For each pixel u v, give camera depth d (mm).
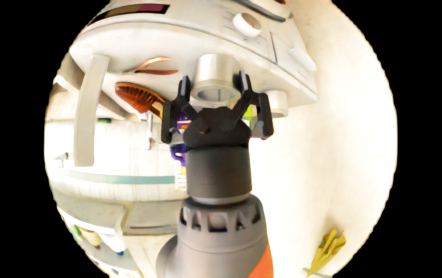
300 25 309
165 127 140
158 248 340
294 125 413
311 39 290
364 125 180
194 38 119
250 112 408
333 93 267
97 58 95
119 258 320
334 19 147
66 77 68
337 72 238
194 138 135
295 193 384
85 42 50
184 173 496
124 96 218
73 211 214
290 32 248
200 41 124
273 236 432
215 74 149
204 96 221
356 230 127
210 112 142
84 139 102
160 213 498
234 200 102
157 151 622
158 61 145
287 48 213
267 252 84
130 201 538
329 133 289
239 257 69
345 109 236
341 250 136
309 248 261
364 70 141
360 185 175
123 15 66
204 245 74
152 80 220
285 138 450
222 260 67
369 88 143
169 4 94
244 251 72
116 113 390
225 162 102
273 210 465
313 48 295
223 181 98
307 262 234
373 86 126
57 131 269
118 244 339
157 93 290
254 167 609
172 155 477
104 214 358
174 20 102
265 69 180
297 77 224
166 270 80
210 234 77
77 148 91
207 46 134
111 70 149
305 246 280
